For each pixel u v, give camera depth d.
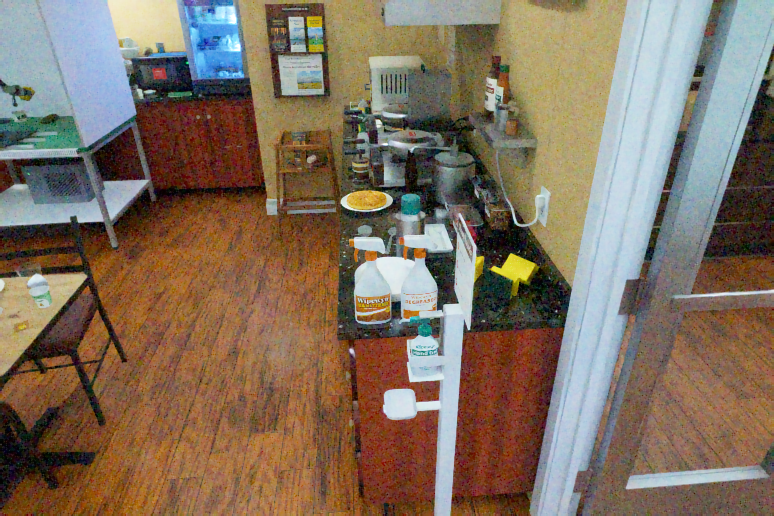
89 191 3.974
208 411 2.360
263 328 2.907
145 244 3.829
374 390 1.558
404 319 1.476
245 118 4.335
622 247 1.265
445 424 1.379
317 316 3.002
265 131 3.946
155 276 3.421
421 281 1.417
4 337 1.676
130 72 4.495
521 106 1.808
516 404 1.638
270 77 3.755
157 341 2.815
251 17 3.550
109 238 3.717
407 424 1.643
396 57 3.548
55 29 3.081
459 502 1.941
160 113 4.258
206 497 1.972
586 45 1.285
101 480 2.044
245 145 4.448
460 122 2.868
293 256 3.641
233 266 3.527
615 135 1.138
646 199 1.217
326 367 2.614
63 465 2.108
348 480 2.031
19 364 1.584
